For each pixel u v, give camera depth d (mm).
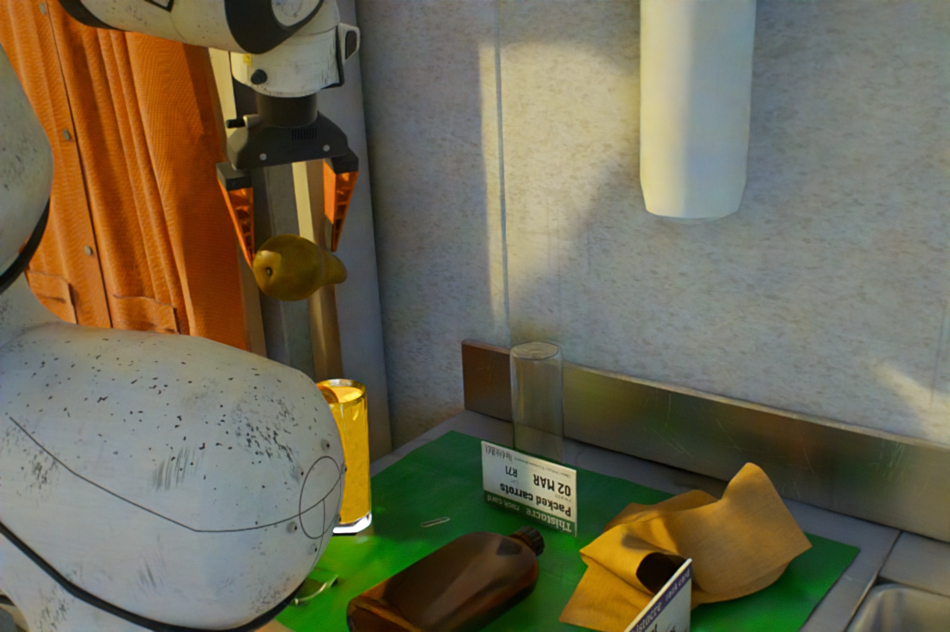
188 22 624
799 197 911
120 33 953
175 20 626
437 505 1015
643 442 1091
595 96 1016
